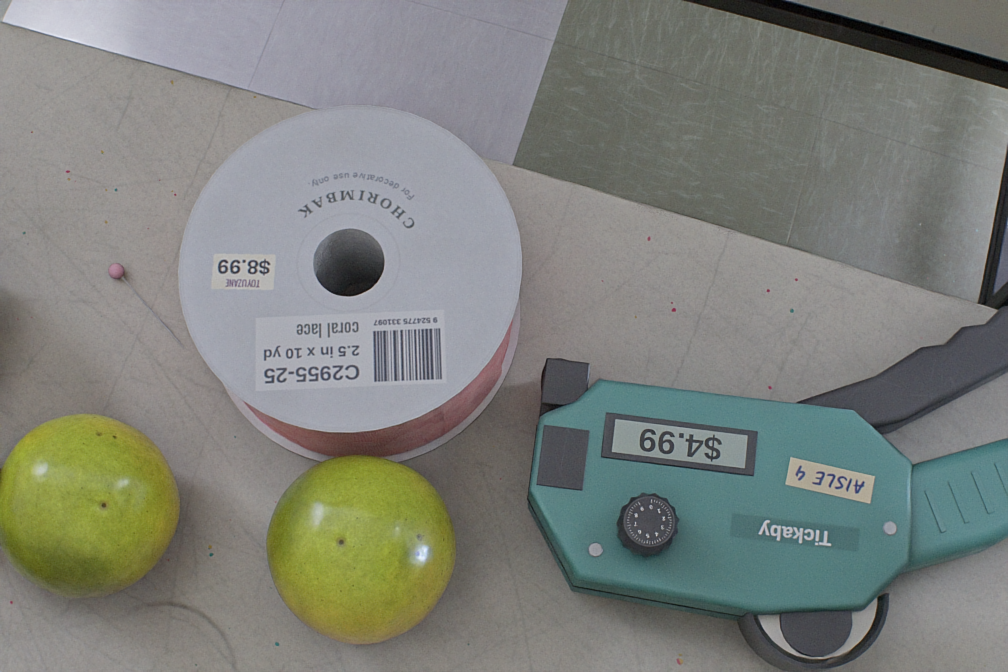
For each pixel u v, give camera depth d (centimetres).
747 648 60.4
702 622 60.8
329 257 60.5
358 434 58.6
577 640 60.5
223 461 62.6
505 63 165.1
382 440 60.0
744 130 162.8
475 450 62.8
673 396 59.2
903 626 60.7
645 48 165.7
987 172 161.6
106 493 55.6
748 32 166.3
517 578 61.3
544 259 65.2
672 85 164.4
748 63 165.2
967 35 84.3
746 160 161.8
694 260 65.3
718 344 64.2
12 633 60.5
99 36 166.1
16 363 63.8
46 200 66.0
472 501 62.2
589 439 58.7
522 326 64.4
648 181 161.1
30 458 56.0
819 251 158.8
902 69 165.1
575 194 66.1
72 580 56.0
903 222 159.8
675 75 164.7
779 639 57.4
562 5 167.2
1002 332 60.9
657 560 57.3
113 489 55.8
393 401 56.6
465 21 166.6
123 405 63.3
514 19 166.7
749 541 57.5
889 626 60.7
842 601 56.8
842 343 64.2
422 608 56.1
